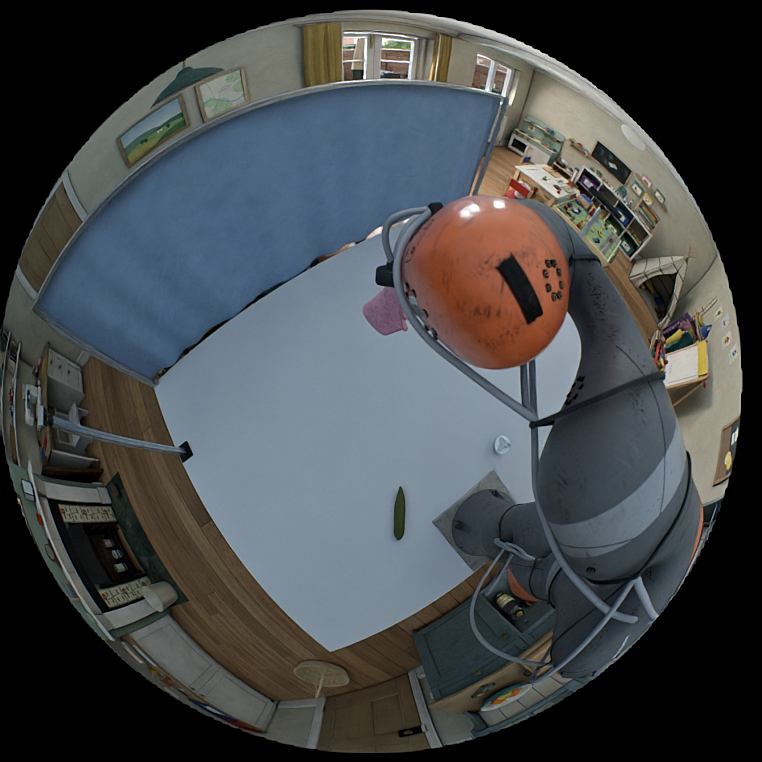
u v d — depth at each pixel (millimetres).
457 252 128
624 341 122
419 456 860
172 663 475
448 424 890
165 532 1362
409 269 177
